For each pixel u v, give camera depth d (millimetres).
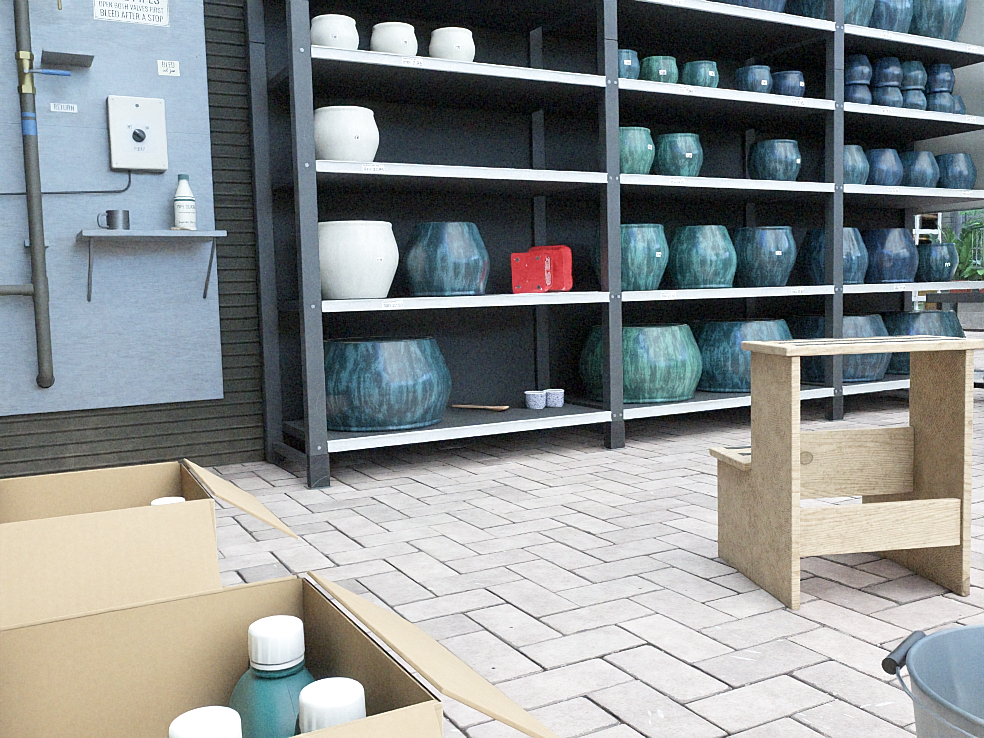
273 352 3341
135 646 690
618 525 2363
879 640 1558
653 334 3603
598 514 2476
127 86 3098
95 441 3135
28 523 968
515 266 3355
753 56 4272
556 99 3538
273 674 657
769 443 1776
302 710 548
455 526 2395
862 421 3986
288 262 3368
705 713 1311
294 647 664
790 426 1686
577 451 3443
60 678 667
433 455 3440
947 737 782
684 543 2177
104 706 682
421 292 3212
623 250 3545
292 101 2810
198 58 3203
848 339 1819
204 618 714
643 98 3563
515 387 3863
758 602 1760
